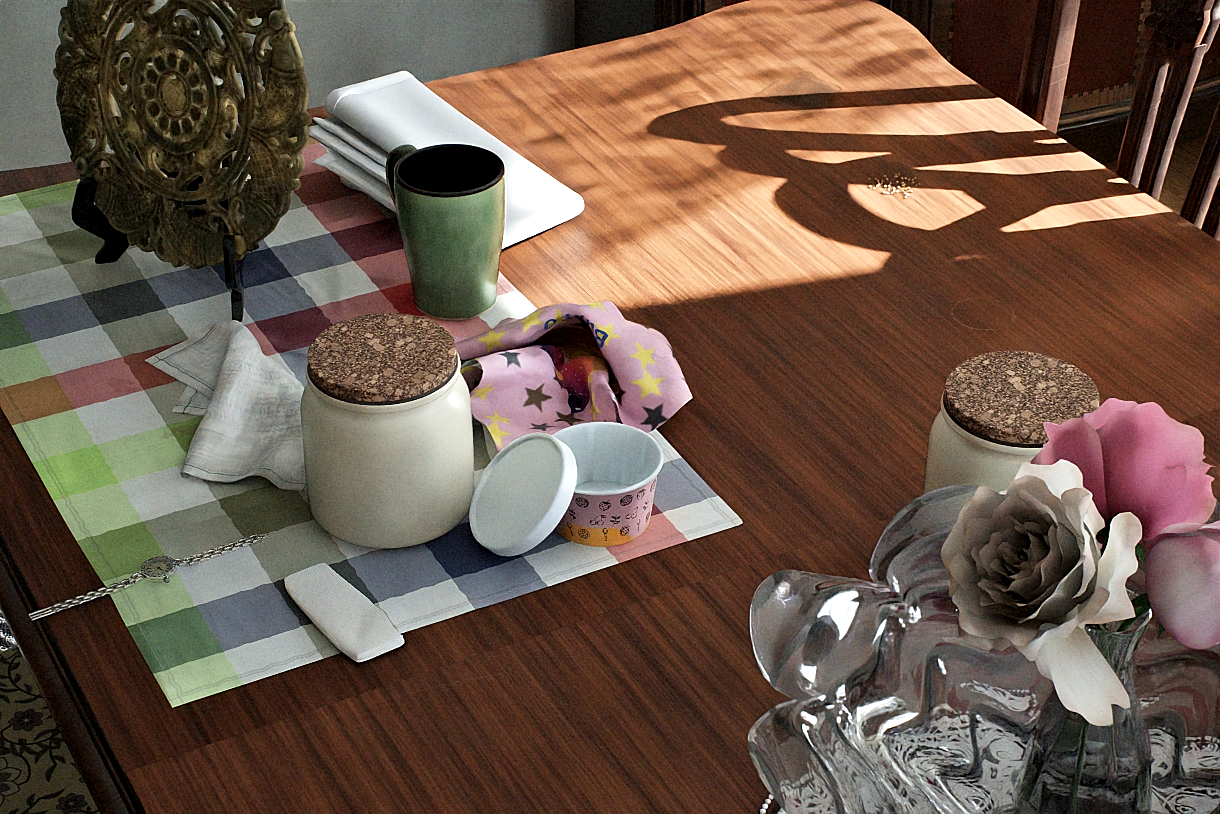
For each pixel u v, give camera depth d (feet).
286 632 5.053
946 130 7.091
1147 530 4.090
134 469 5.576
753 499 5.470
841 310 6.195
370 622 5.037
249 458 5.598
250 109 5.890
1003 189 6.769
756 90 7.329
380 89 6.797
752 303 6.227
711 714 4.827
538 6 11.480
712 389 5.871
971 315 6.172
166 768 4.691
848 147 6.996
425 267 6.049
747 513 5.423
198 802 4.608
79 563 5.267
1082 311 6.188
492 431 5.572
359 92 6.749
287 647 5.010
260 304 6.223
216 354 5.993
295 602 5.126
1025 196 6.732
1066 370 5.144
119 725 4.802
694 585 5.194
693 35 7.682
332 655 4.988
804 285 6.306
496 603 5.141
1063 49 7.272
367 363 5.167
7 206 6.693
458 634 5.050
